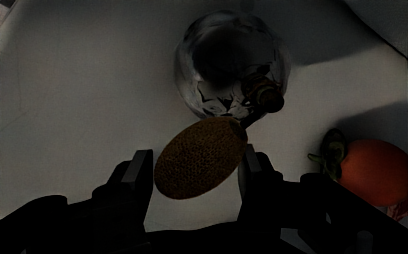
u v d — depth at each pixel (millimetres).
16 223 99
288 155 282
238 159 156
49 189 196
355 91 299
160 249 93
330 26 263
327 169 274
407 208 384
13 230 96
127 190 121
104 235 88
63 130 190
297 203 133
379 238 101
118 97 199
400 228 107
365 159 268
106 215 97
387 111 330
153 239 97
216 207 260
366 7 255
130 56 196
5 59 167
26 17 166
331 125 297
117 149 208
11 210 189
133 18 191
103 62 190
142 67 201
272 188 128
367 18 261
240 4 220
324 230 136
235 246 83
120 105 201
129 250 80
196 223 255
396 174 265
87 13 179
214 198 257
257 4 226
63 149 193
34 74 175
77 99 189
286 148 278
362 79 299
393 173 264
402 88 331
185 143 149
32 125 182
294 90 264
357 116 310
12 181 185
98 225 92
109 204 111
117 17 186
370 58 296
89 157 202
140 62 200
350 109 303
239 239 86
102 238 87
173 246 94
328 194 126
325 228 137
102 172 208
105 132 202
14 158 182
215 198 257
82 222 112
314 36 258
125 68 197
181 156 146
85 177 204
